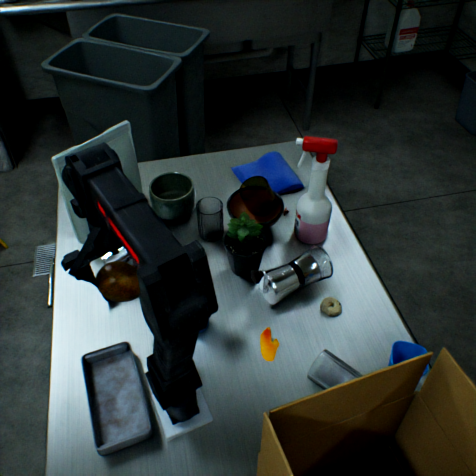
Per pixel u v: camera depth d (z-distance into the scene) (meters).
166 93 1.977
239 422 0.926
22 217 2.649
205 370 1.001
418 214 2.625
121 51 2.087
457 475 0.704
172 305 0.621
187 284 0.643
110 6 2.361
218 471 0.867
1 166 2.887
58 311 1.109
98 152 0.719
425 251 2.440
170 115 2.068
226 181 1.420
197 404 0.932
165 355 0.727
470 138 3.096
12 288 2.313
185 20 2.501
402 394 0.732
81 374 1.000
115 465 0.877
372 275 1.169
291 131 3.184
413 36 3.202
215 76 3.456
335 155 2.998
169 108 2.040
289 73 3.348
